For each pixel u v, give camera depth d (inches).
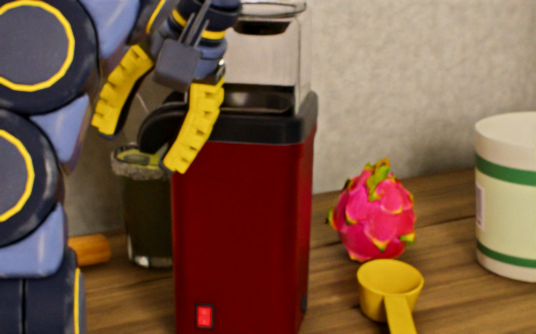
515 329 47.11
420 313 48.36
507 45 65.92
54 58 23.71
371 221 50.99
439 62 64.01
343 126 61.99
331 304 49.11
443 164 65.52
